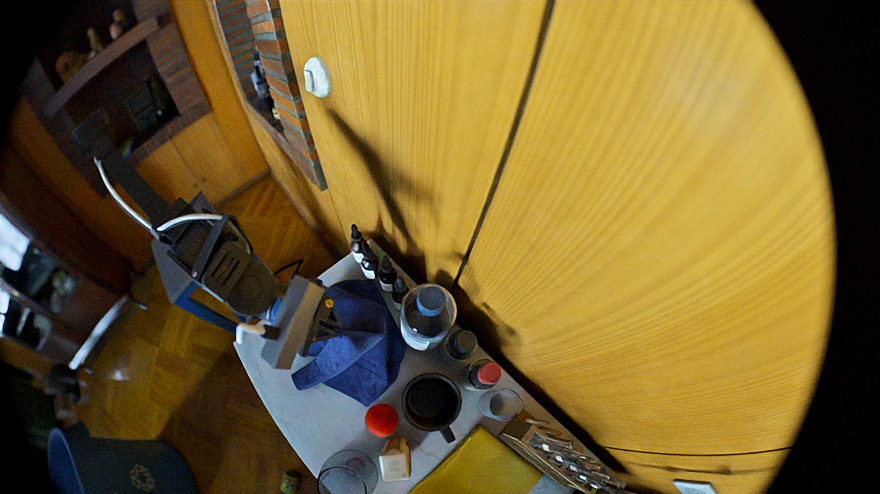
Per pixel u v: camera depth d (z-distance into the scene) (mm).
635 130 89
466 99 172
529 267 238
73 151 427
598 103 98
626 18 51
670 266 107
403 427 351
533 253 222
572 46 86
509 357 407
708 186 64
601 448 301
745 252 52
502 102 151
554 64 103
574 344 240
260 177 1848
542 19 87
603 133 107
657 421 159
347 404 368
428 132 234
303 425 342
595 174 128
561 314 234
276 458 848
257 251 1477
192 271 200
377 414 323
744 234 51
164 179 1165
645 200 106
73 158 447
